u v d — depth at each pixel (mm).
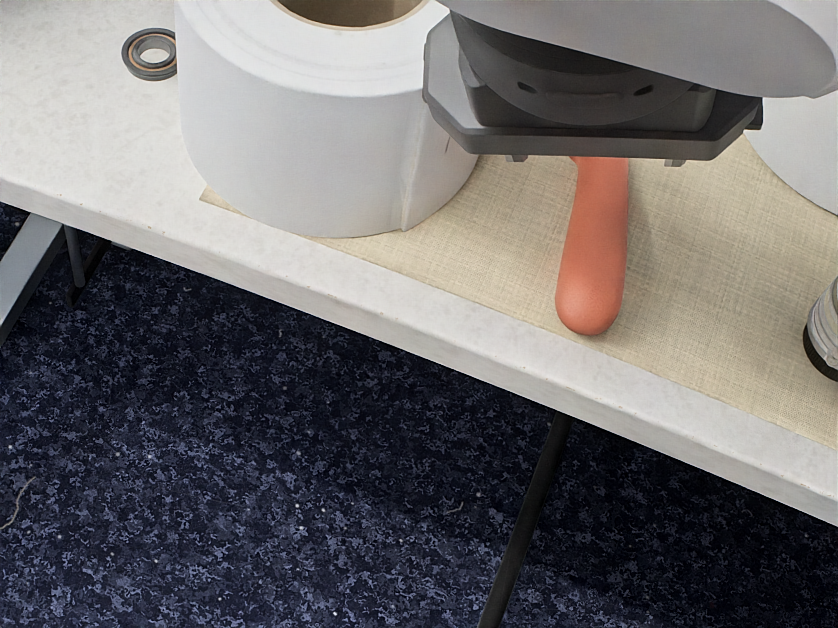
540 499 1384
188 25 519
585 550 1500
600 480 1533
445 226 612
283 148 546
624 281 587
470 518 1504
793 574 1509
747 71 263
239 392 1540
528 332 596
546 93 358
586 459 1541
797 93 263
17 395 1520
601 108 363
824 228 631
